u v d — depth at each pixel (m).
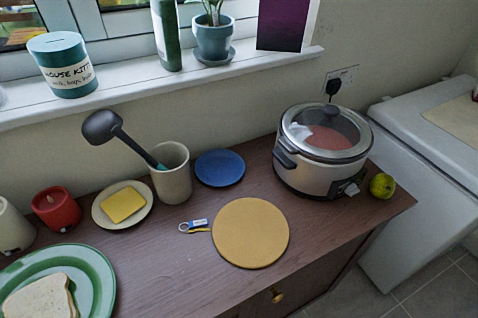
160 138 0.751
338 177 0.663
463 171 0.814
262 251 0.626
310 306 1.304
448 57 1.228
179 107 0.714
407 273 1.137
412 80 1.209
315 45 0.793
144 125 0.699
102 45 0.636
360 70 0.980
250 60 0.710
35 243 0.629
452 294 1.368
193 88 0.696
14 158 0.595
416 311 1.306
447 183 0.869
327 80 0.913
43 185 0.673
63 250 0.599
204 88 0.712
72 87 0.543
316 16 0.732
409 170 0.971
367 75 1.021
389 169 1.048
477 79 1.211
